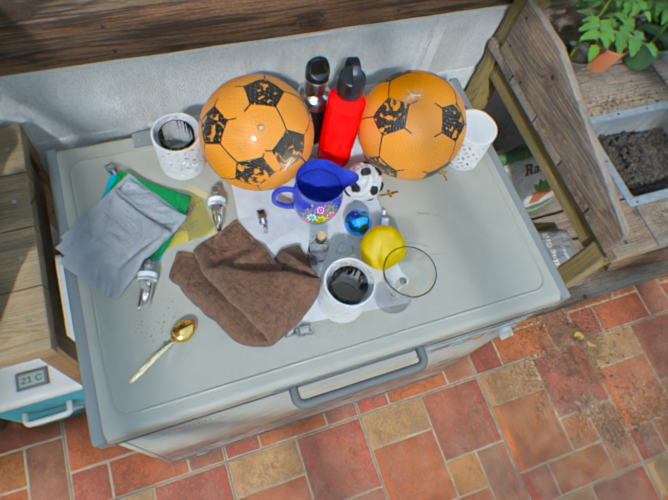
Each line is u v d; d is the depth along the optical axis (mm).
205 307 960
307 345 988
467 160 1162
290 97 964
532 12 1157
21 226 971
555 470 1791
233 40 1080
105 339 943
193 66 1106
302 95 1052
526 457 1796
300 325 1002
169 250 1028
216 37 1059
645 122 1320
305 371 968
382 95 1013
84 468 1604
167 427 945
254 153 937
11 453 1593
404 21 1195
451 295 1070
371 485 1693
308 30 1122
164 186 1082
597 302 2076
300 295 979
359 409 1785
